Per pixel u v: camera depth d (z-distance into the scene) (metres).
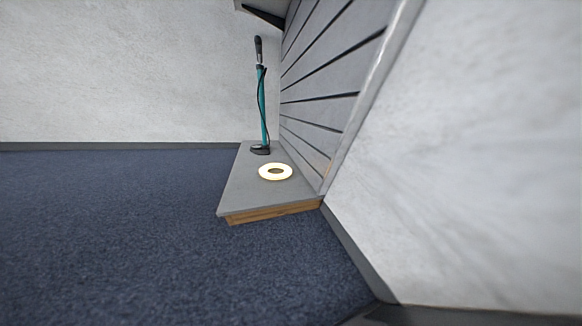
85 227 0.349
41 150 0.749
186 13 0.570
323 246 0.358
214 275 0.276
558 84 0.089
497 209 0.118
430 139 0.158
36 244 0.301
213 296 0.246
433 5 0.144
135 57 0.614
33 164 0.608
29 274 0.252
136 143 0.866
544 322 0.093
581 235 0.087
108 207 0.417
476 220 0.130
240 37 0.668
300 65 0.462
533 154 0.100
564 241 0.092
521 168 0.105
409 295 0.202
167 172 0.646
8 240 0.304
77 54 0.562
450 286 0.154
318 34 0.326
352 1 0.222
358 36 0.210
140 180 0.565
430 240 0.169
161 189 0.522
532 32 0.096
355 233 0.311
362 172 0.270
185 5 0.555
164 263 0.288
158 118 0.806
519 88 0.102
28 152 0.713
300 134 0.538
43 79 0.582
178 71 0.688
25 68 0.549
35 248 0.293
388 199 0.220
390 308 0.211
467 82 0.127
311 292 0.264
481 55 0.118
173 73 0.688
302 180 0.511
